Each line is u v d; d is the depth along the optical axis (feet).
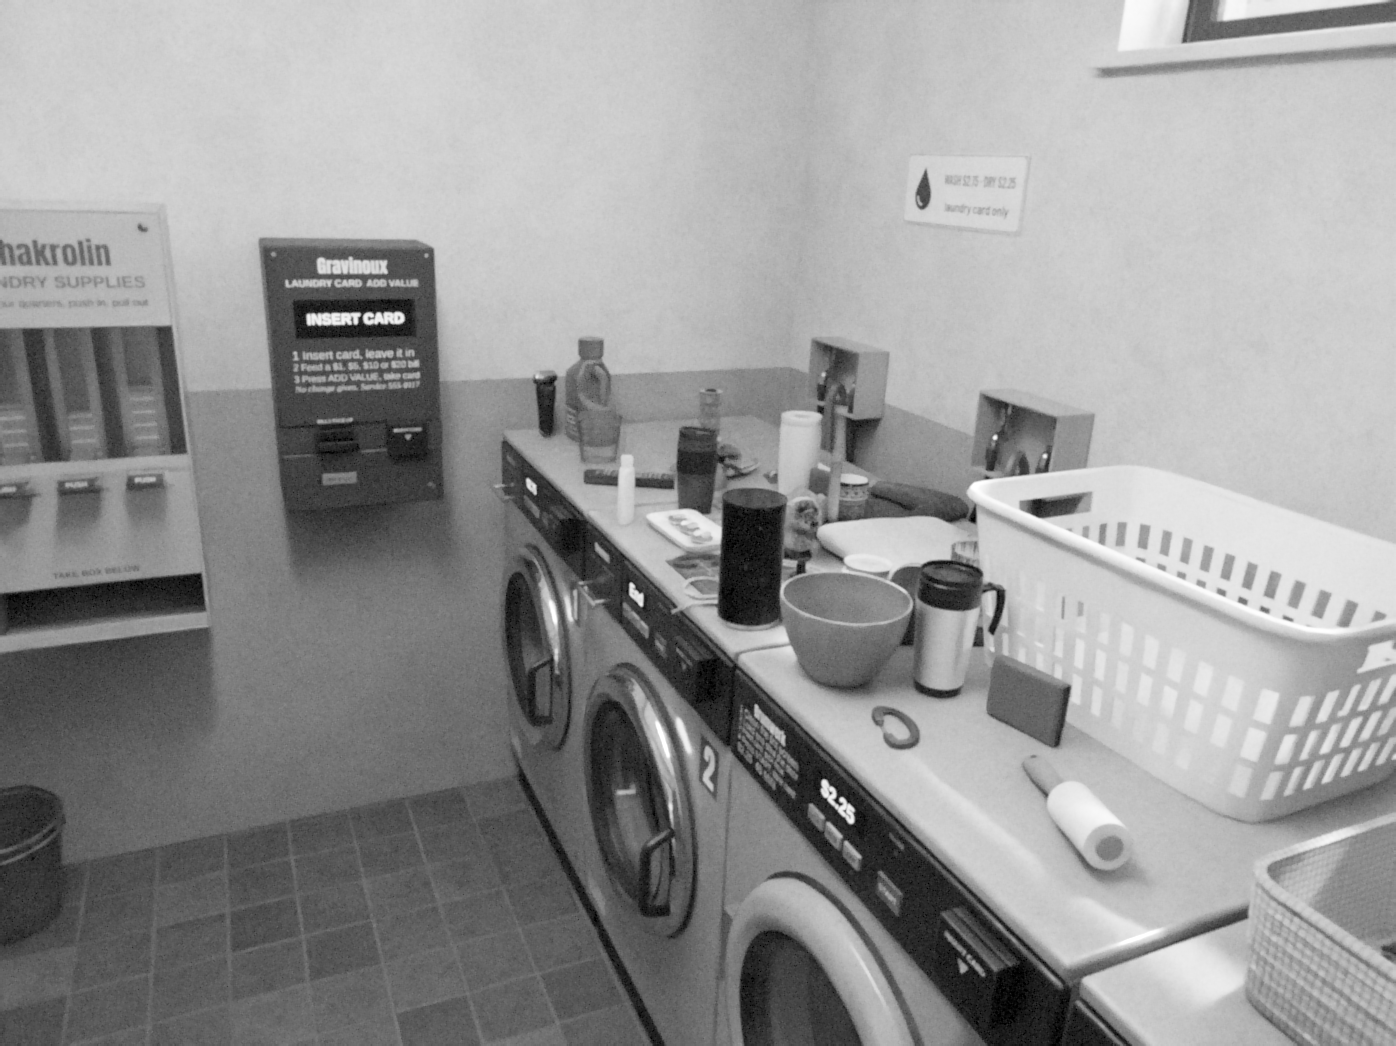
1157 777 4.140
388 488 8.123
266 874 8.682
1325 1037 2.779
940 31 7.593
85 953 7.750
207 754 8.889
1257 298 5.493
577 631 7.503
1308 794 3.943
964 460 7.819
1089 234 6.497
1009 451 7.328
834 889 4.413
